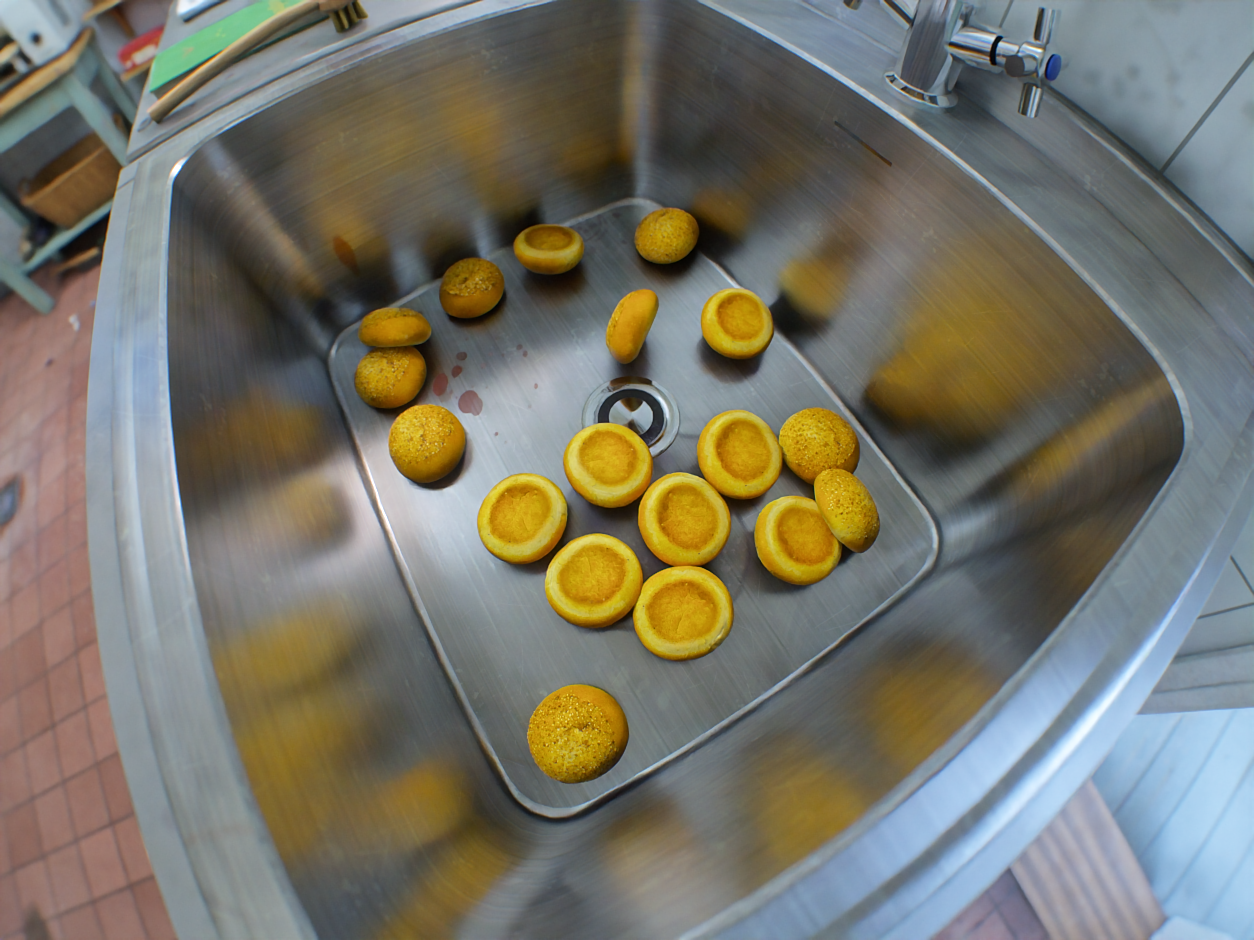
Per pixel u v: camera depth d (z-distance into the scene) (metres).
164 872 0.124
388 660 0.312
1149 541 0.165
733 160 0.456
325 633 0.256
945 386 0.366
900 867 0.126
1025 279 0.265
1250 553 0.247
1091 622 0.154
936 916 0.120
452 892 0.201
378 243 0.489
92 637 0.956
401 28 0.367
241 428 0.274
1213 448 0.181
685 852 0.189
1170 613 0.150
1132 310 0.217
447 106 0.413
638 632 0.388
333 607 0.281
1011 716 0.143
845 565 0.429
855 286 0.405
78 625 0.967
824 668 0.366
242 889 0.123
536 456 0.477
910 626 0.312
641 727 0.381
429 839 0.224
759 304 0.498
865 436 0.478
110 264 0.257
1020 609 0.200
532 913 0.194
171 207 0.280
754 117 0.400
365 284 0.518
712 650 0.377
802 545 0.403
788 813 0.172
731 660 0.400
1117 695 0.141
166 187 0.285
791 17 0.351
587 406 0.496
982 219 0.272
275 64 0.363
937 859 0.125
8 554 1.043
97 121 1.136
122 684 0.152
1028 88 0.226
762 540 0.403
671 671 0.398
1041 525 0.287
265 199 0.383
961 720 0.152
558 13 0.388
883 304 0.386
